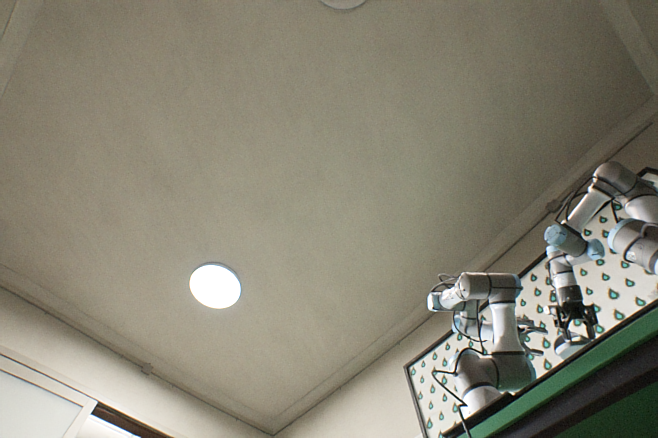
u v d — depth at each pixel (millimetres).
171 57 2057
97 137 2246
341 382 3159
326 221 2560
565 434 641
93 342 2812
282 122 2255
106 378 2674
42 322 2617
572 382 574
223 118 2231
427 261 2729
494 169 2422
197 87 2141
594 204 865
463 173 2430
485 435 634
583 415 556
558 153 2379
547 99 2216
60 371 2461
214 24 1989
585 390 558
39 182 2365
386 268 2744
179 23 1977
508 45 2071
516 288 904
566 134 2320
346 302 2872
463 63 2117
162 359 3120
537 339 1485
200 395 3207
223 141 2294
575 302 968
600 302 1358
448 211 2552
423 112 2247
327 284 2792
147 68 2077
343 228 2587
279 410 3453
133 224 2529
